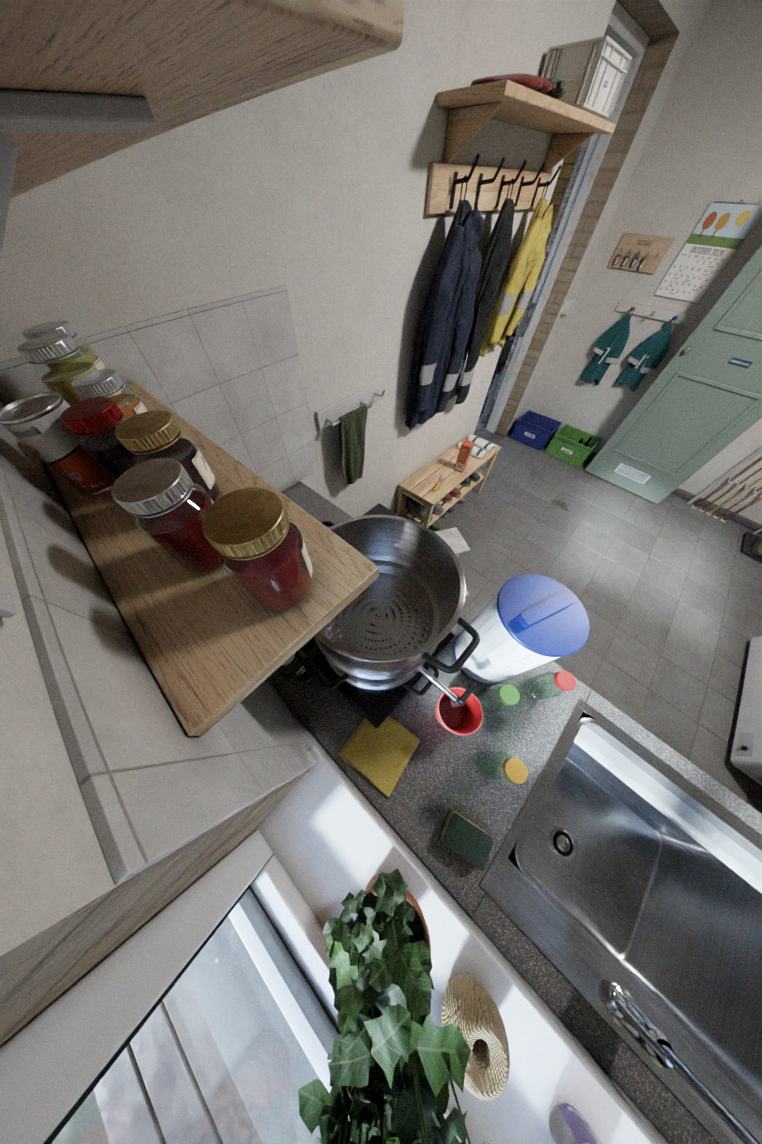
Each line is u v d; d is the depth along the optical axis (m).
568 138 0.920
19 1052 0.117
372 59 0.513
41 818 0.094
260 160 0.503
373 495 1.677
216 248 0.542
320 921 0.371
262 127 0.476
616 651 1.626
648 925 0.611
